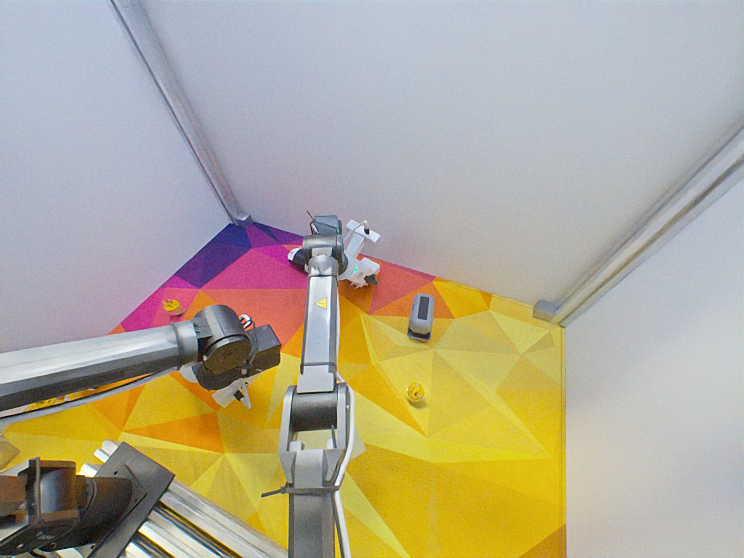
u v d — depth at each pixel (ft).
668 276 1.403
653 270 1.519
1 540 1.018
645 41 1.085
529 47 1.225
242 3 1.541
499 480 1.673
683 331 1.222
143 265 2.420
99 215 2.020
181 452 1.789
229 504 1.624
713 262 1.188
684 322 1.232
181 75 2.061
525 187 1.687
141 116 2.073
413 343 2.227
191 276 2.692
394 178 2.005
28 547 1.131
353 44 1.479
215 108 2.168
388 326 2.324
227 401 1.630
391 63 1.476
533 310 2.377
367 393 1.995
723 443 0.941
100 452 1.710
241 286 2.608
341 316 2.391
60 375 0.816
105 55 1.791
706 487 0.948
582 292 1.950
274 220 3.000
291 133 2.064
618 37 1.104
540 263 2.061
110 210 2.073
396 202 2.162
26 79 1.528
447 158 1.742
